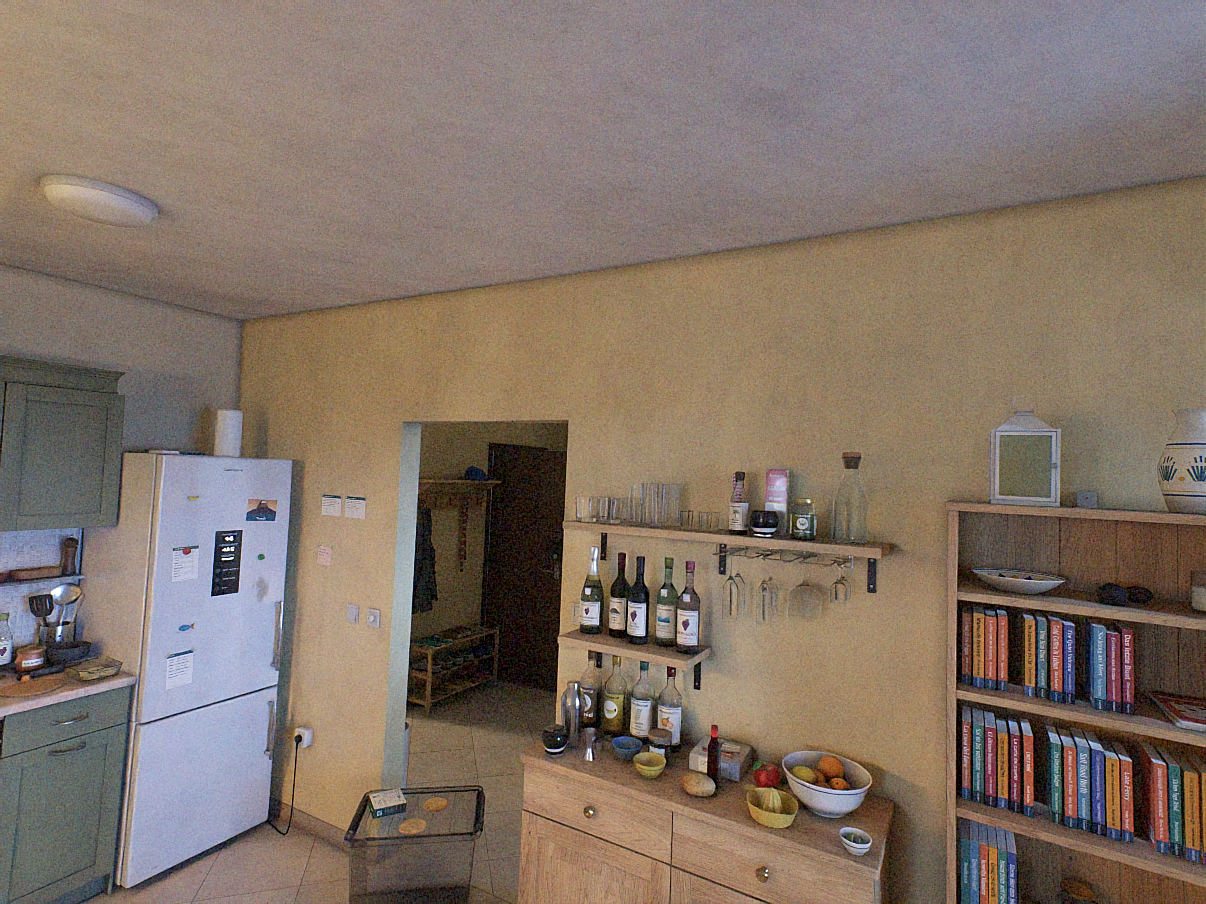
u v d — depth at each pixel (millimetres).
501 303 2757
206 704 2935
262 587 3144
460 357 2859
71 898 2639
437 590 5101
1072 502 1727
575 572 2496
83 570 3039
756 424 2165
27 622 2908
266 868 2898
